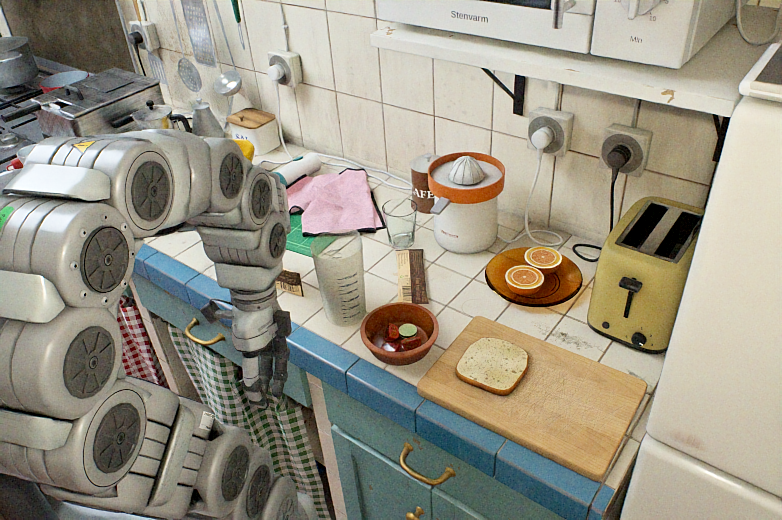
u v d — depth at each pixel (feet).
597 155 4.169
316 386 4.151
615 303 3.550
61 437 1.490
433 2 2.937
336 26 4.989
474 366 3.486
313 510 3.094
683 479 2.280
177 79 6.736
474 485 3.506
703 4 2.387
